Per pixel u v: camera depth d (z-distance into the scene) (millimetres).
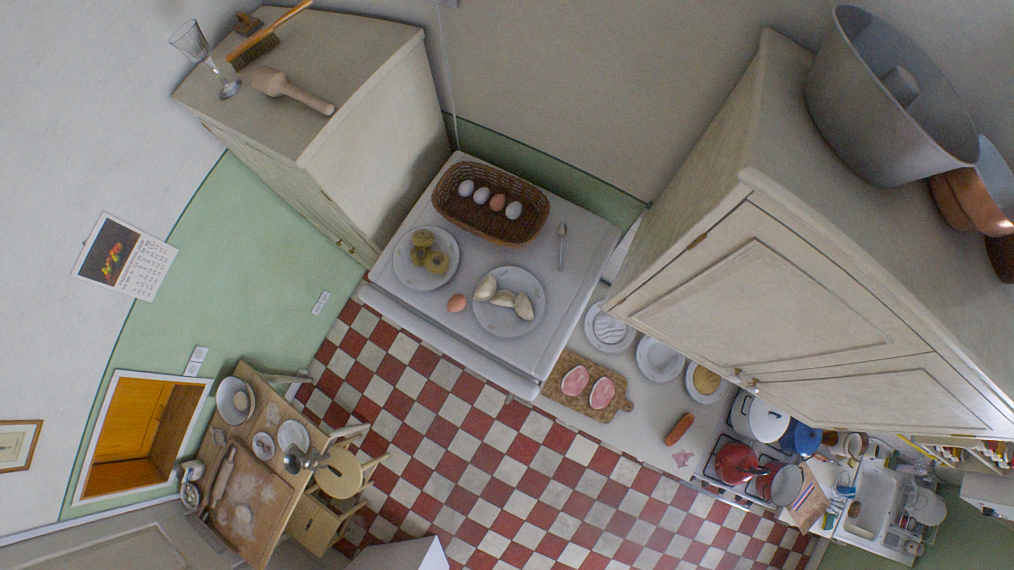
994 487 518
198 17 640
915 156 181
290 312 1849
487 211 994
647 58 519
